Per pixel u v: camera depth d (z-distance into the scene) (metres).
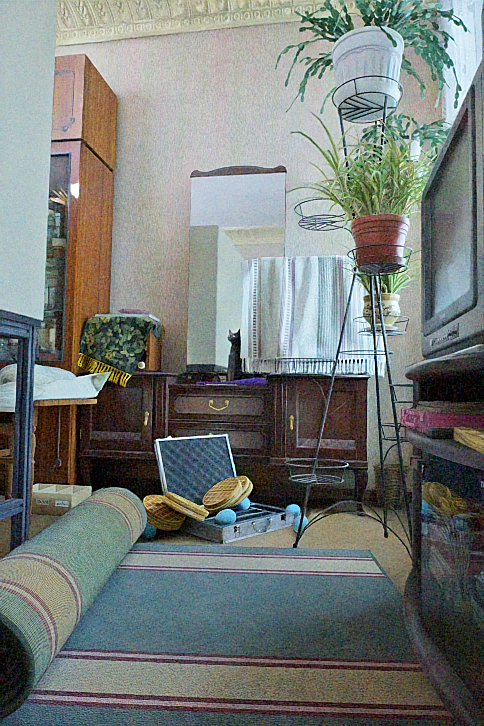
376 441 2.705
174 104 3.000
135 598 1.342
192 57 2.997
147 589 1.406
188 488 2.205
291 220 2.845
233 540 1.910
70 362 2.549
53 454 2.538
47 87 1.609
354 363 2.383
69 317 2.563
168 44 3.027
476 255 0.835
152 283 2.963
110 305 3.000
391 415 2.699
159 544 1.821
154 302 2.955
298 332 2.440
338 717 0.859
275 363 2.451
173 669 1.001
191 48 3.001
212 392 2.509
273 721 0.846
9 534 1.935
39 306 1.586
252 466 2.809
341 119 1.887
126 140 3.039
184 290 2.928
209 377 2.765
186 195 2.957
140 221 2.996
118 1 2.935
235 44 2.956
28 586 0.950
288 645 1.107
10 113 1.419
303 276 2.512
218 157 2.936
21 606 0.885
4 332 1.437
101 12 2.994
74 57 2.644
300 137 2.861
